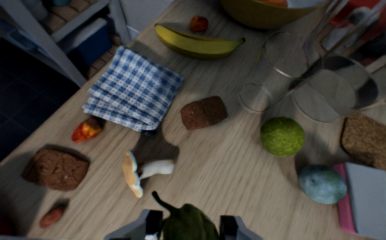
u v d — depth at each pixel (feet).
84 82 3.039
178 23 1.153
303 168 0.781
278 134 0.732
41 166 0.728
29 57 3.741
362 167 0.792
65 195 0.716
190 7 1.224
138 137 0.838
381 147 0.926
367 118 0.989
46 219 0.644
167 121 0.883
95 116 0.856
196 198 0.760
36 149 0.772
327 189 0.661
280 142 0.731
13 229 0.658
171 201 0.746
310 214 0.780
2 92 3.388
